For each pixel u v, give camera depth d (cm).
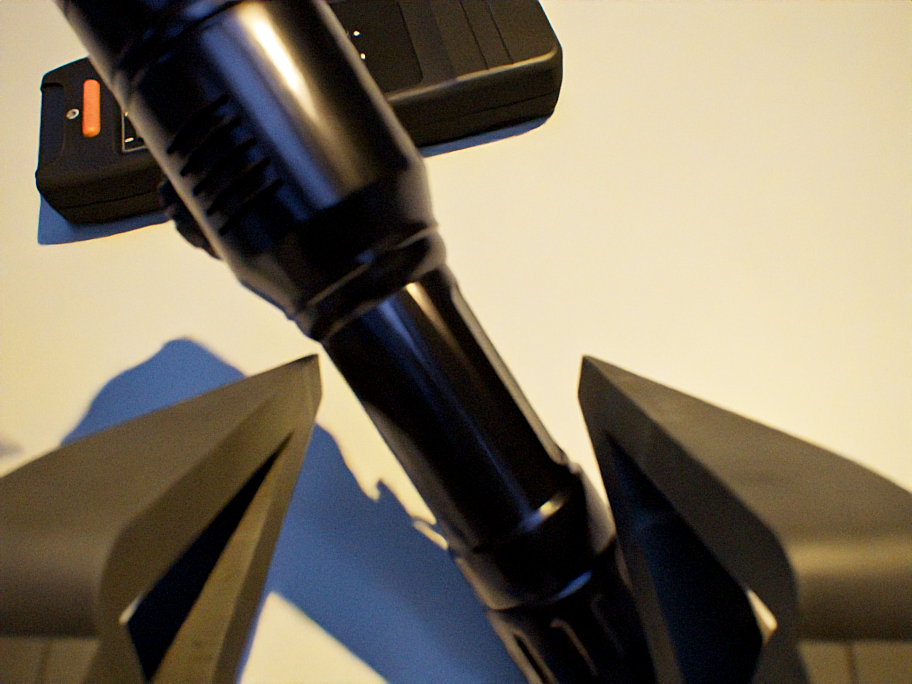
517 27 23.6
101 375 21.4
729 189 22.7
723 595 10.9
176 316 22.2
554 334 20.7
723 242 21.8
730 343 20.1
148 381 21.1
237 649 10.9
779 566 7.3
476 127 24.3
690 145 23.7
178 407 10.8
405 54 23.7
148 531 7.9
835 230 21.6
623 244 22.1
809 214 22.0
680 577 11.1
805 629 7.1
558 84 23.8
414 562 17.9
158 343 21.7
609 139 24.2
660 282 21.3
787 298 20.7
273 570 18.1
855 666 6.9
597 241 22.2
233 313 22.0
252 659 17.1
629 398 11.6
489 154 24.3
